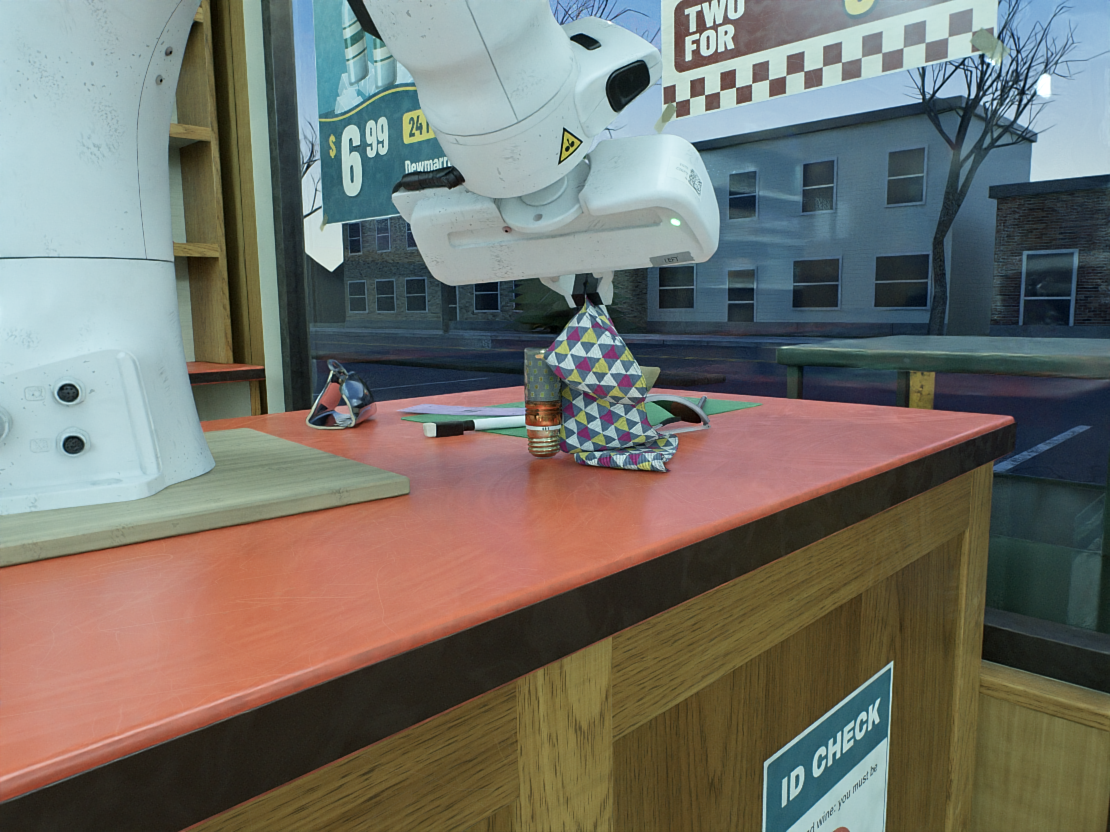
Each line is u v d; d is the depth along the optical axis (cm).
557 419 63.1
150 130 50.0
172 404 51.9
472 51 38.0
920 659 76.6
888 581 69.3
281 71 196.7
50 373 46.4
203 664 27.8
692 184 47.5
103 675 27.1
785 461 61.7
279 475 53.4
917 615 75.0
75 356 47.0
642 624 43.7
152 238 51.0
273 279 204.6
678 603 42.5
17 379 45.7
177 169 213.2
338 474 53.5
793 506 50.6
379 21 38.2
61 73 45.3
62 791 22.1
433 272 56.9
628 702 43.4
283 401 209.3
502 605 33.7
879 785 71.8
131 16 45.2
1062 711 85.4
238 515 45.5
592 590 37.4
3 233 46.9
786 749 58.3
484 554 39.7
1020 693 88.1
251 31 195.1
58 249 47.1
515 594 34.4
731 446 68.4
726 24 112.1
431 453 67.1
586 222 50.7
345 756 28.8
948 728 84.5
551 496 51.5
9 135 45.9
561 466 61.0
